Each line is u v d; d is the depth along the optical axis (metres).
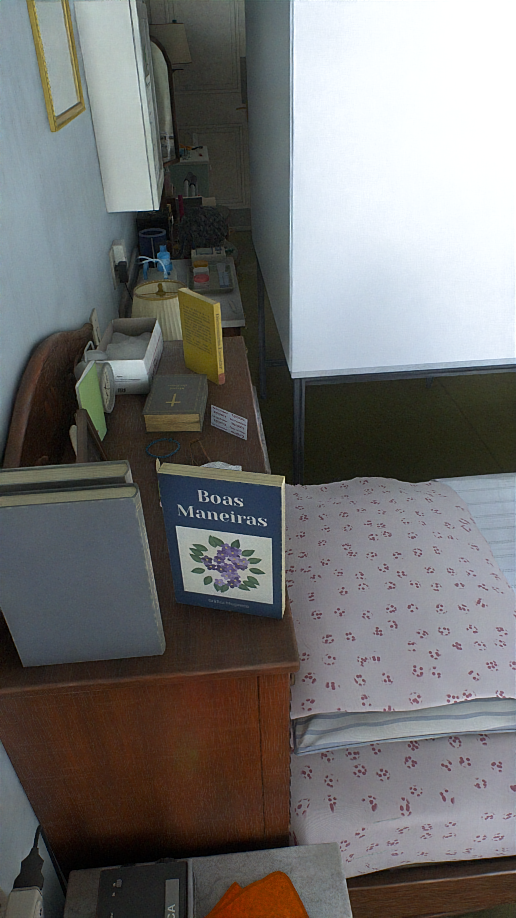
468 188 1.530
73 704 0.754
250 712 0.794
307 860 0.947
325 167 1.476
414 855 1.116
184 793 0.892
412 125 1.440
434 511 1.530
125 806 0.898
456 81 1.397
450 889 1.166
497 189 1.537
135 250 2.601
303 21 1.311
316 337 1.721
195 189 4.085
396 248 1.599
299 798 1.071
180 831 0.953
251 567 0.751
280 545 0.720
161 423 1.154
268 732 0.823
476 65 1.382
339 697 1.117
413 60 1.367
